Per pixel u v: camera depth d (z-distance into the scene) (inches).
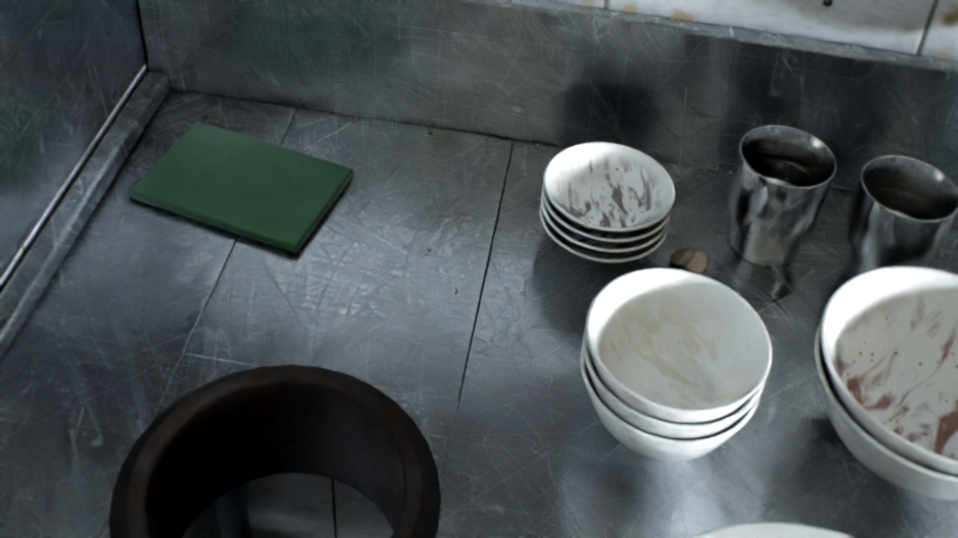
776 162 33.07
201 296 30.39
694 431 24.51
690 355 27.47
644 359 27.43
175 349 28.93
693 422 24.54
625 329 27.35
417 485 25.52
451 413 27.93
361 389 27.51
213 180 33.52
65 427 26.88
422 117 36.47
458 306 30.67
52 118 30.98
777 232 31.30
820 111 33.82
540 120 35.77
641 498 26.36
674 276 27.26
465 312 30.52
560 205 30.93
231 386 27.34
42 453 26.28
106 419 27.14
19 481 25.66
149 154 34.78
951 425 27.11
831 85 33.18
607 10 33.33
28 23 28.87
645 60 33.72
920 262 30.56
